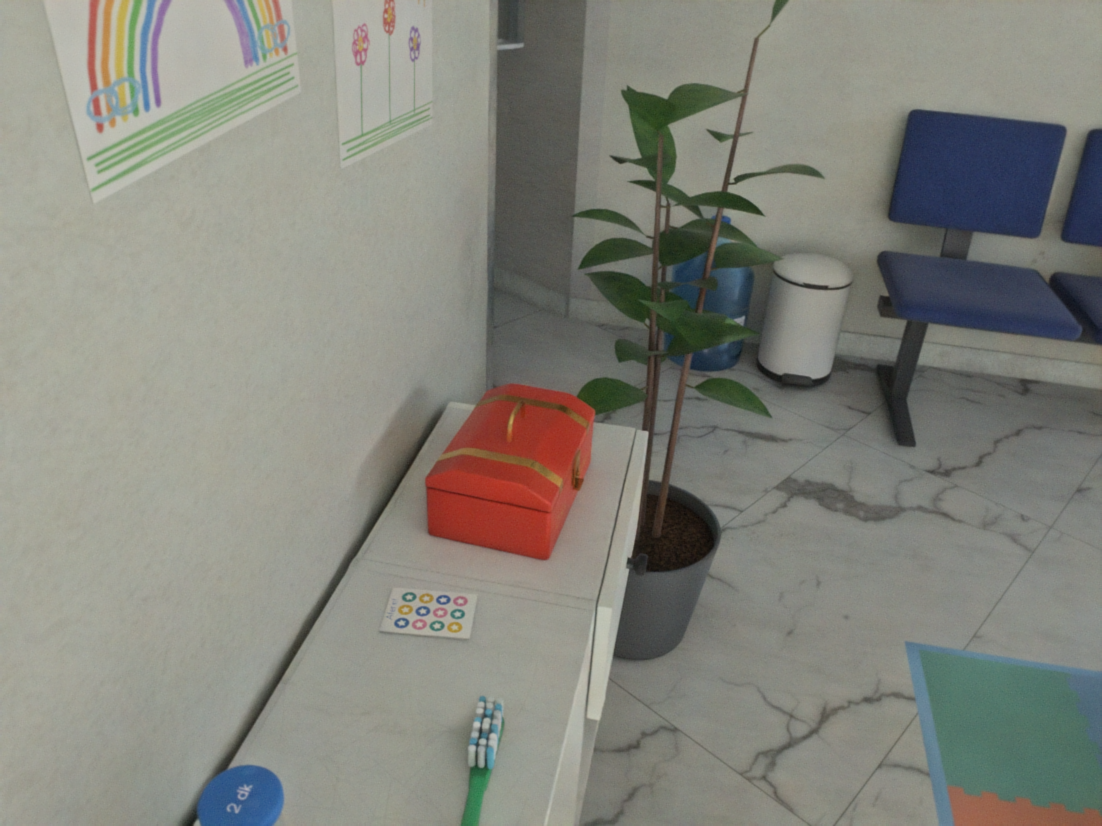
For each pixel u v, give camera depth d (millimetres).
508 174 3099
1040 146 2447
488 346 1633
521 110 2943
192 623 714
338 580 1036
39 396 505
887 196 2694
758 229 2833
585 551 1066
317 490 937
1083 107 2447
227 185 675
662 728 1585
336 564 1023
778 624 1831
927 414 2640
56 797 564
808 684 1689
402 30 982
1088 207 2475
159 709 680
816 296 2601
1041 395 2782
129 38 532
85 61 498
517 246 3198
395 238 1065
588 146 2813
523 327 3052
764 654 1754
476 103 1328
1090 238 2505
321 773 778
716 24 2549
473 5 1239
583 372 2780
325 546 981
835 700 1655
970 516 2191
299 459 881
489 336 1630
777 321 2707
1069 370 2834
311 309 859
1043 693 1675
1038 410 2693
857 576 1974
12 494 493
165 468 646
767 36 2537
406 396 1196
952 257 2641
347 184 901
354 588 991
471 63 1272
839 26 2482
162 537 654
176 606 686
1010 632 1831
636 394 1448
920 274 2438
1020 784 1490
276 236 767
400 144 1035
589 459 1219
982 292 2360
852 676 1710
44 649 537
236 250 703
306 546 928
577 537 1089
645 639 1678
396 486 1208
